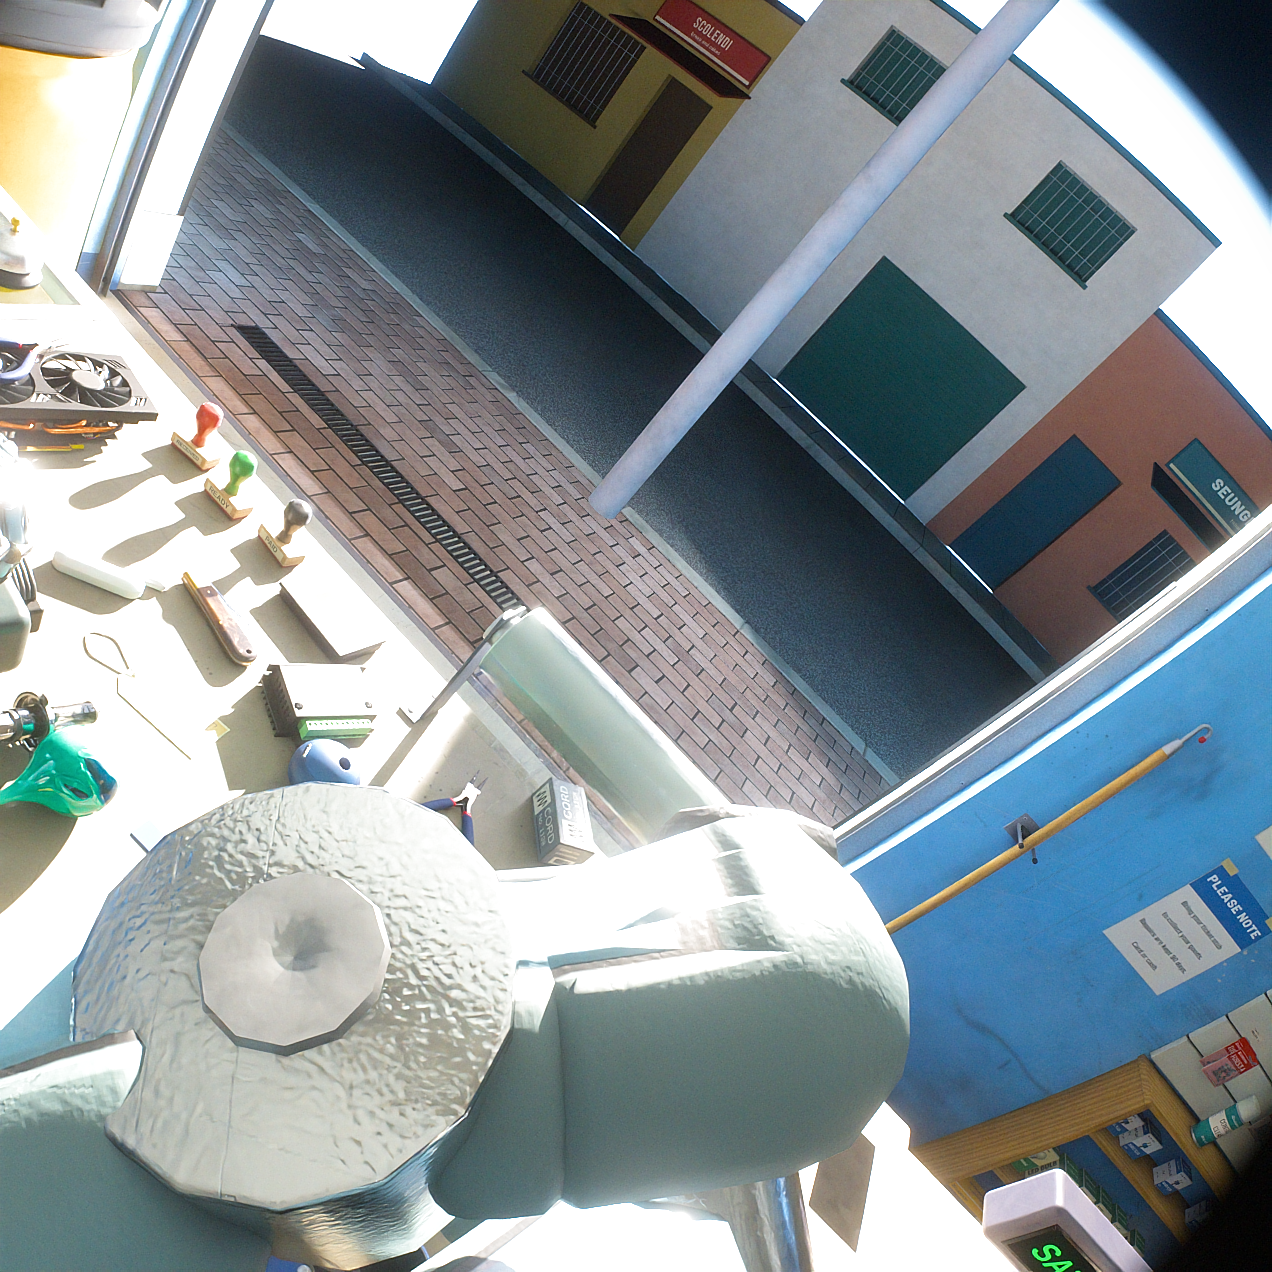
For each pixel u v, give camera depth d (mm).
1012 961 1643
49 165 1355
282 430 2647
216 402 2516
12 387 658
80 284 891
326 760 594
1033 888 1574
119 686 579
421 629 2372
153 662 613
